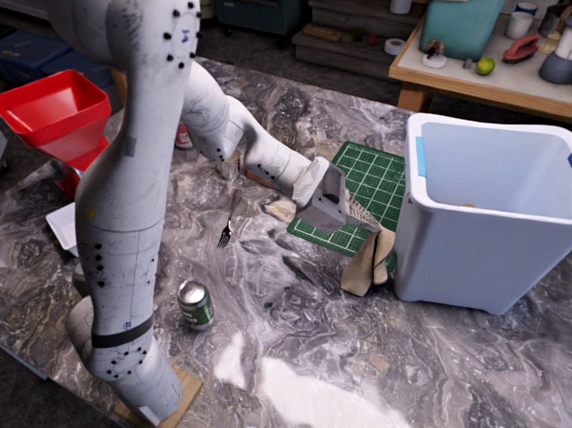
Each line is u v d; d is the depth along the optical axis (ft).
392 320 2.900
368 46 9.921
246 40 11.555
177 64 1.081
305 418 2.460
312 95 4.985
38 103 3.163
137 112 1.075
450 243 2.381
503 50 4.992
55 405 4.813
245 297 3.041
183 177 3.974
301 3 11.007
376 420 2.448
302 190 2.120
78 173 3.248
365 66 9.941
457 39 4.679
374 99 9.351
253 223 3.550
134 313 1.578
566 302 2.984
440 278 2.680
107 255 1.347
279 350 2.755
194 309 2.598
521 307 2.960
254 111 4.756
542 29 5.220
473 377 2.618
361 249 2.843
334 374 2.640
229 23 11.338
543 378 2.609
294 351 2.749
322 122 4.589
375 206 3.666
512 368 2.655
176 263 3.263
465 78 4.535
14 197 3.806
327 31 10.246
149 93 1.057
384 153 4.185
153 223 1.369
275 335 2.830
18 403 4.833
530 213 2.811
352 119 4.623
